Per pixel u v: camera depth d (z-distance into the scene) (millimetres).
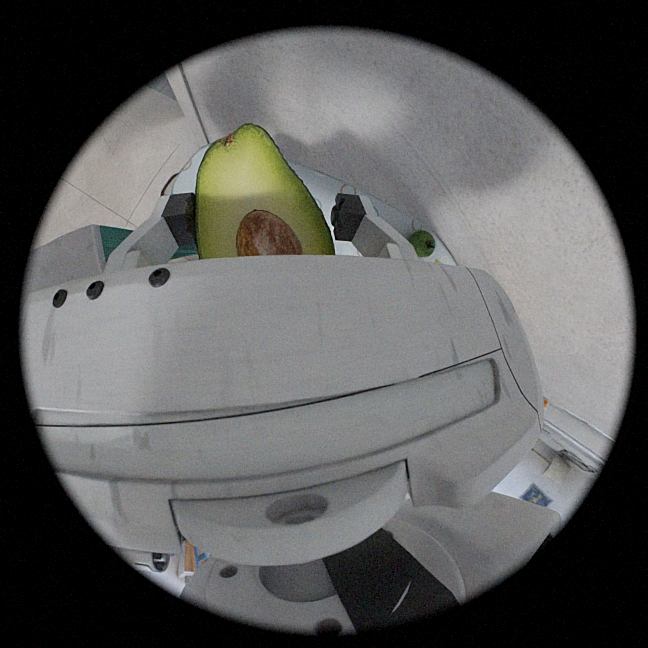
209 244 79
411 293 57
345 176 393
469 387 55
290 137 342
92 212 598
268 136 66
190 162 178
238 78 204
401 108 168
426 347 53
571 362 329
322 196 249
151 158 630
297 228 90
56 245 122
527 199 166
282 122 301
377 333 50
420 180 276
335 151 325
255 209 79
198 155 178
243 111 302
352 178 386
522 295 329
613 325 162
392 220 293
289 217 86
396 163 272
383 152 264
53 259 125
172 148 652
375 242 83
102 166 531
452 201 271
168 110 550
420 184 285
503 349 61
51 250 120
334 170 392
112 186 599
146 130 554
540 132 89
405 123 188
